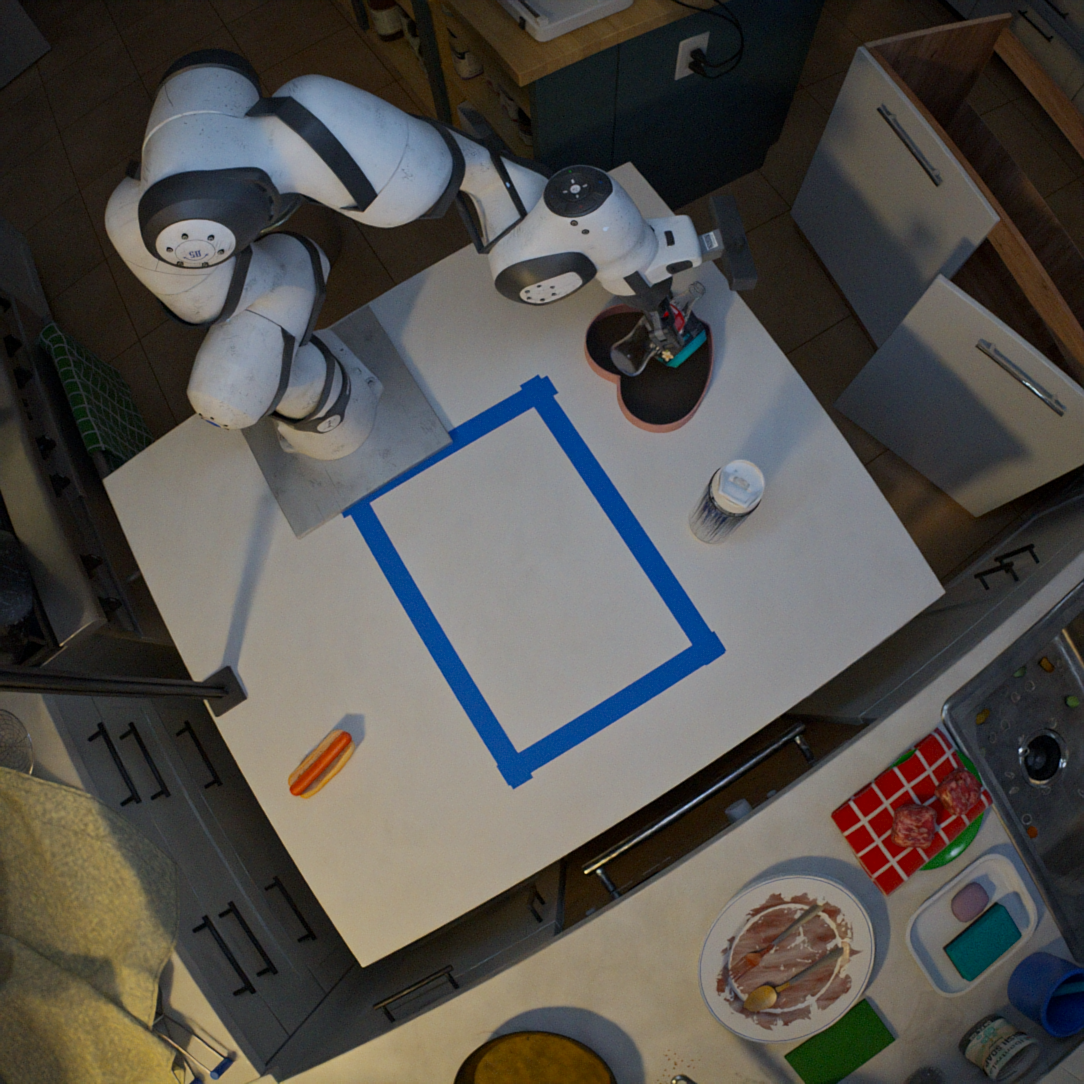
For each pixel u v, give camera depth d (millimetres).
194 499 1257
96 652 1300
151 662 1525
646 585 1221
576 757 1176
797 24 1675
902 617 1206
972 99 2396
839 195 1895
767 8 1560
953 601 1700
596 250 846
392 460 1248
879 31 2454
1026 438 1574
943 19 2477
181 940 1139
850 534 1231
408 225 2301
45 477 1252
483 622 1214
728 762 1744
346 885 1142
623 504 1244
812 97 2385
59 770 1128
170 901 1142
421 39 1875
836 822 1087
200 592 1228
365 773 1174
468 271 1322
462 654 1206
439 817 1161
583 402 1276
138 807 1281
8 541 1160
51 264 2320
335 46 2457
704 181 2220
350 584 1228
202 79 584
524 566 1229
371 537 1240
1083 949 1044
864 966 1035
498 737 1182
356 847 1153
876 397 1884
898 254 1791
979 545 2100
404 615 1218
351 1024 1285
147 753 1356
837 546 1228
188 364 2232
